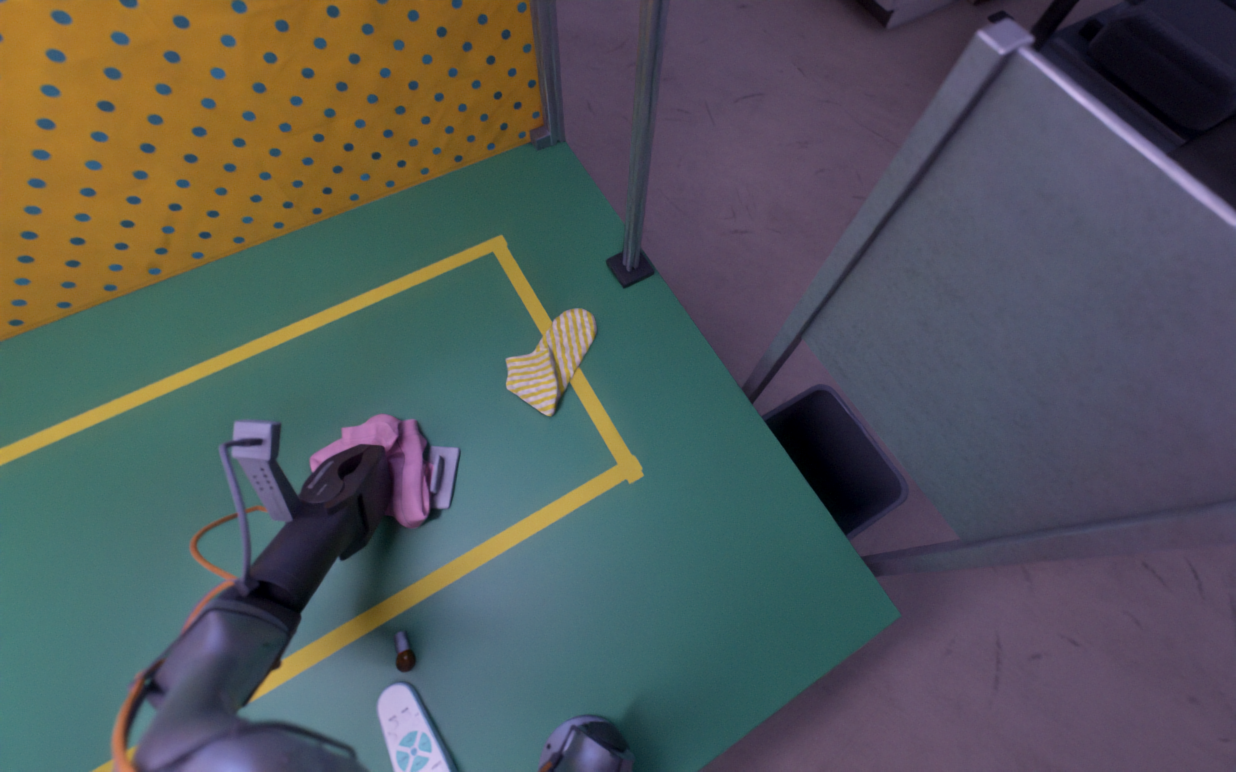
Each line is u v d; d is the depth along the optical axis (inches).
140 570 26.45
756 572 27.97
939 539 58.91
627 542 28.23
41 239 27.60
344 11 26.28
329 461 24.80
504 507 28.61
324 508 22.72
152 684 15.15
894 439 24.69
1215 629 56.66
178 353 31.13
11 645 24.90
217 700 12.28
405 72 30.30
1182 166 72.35
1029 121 13.78
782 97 85.92
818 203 77.39
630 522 28.65
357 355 31.69
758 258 72.89
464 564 27.36
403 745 23.64
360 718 24.49
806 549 28.58
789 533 28.87
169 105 25.70
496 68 33.01
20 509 27.28
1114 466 16.03
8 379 29.97
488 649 25.88
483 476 29.22
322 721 24.36
